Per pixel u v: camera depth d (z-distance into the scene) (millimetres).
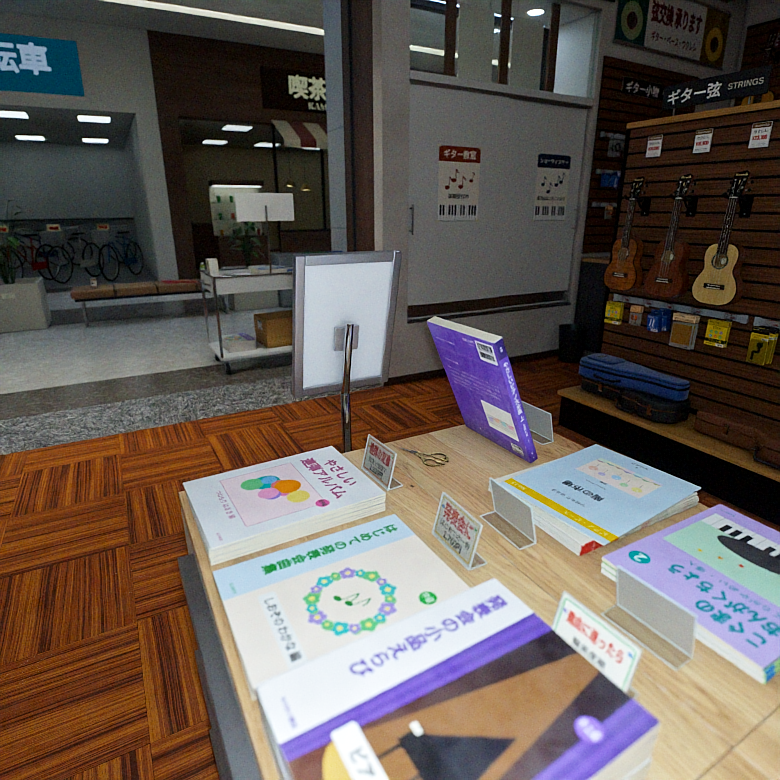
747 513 2156
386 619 637
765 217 2182
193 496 882
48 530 2042
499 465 1063
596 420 2818
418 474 1027
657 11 3972
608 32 3811
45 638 1516
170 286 5993
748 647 584
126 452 2719
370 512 887
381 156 3242
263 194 3750
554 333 4477
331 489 906
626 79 3999
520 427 1013
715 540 780
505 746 427
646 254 2707
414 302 3704
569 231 4276
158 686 1365
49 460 2627
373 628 623
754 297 2275
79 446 2787
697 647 612
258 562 741
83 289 5676
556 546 804
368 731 440
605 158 4141
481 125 3544
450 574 717
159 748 1202
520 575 739
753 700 542
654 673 578
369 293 1163
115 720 1269
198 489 905
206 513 832
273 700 468
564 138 3963
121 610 1630
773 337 2188
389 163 3271
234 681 572
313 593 681
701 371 2547
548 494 907
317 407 3352
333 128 7432
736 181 2174
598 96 3944
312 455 1033
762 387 2307
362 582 701
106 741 1216
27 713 1282
